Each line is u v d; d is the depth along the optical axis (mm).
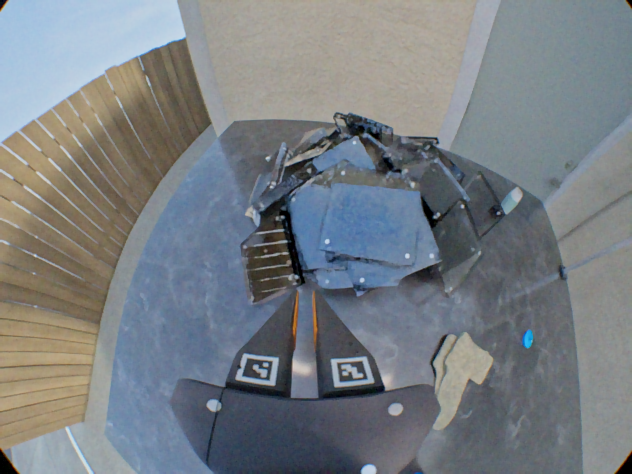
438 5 170
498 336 247
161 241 401
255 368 71
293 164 511
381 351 281
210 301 331
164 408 179
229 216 431
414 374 249
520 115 327
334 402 52
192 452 126
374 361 81
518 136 404
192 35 358
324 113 697
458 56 297
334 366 77
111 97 679
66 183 512
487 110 416
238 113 756
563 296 224
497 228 393
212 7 252
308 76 558
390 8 243
